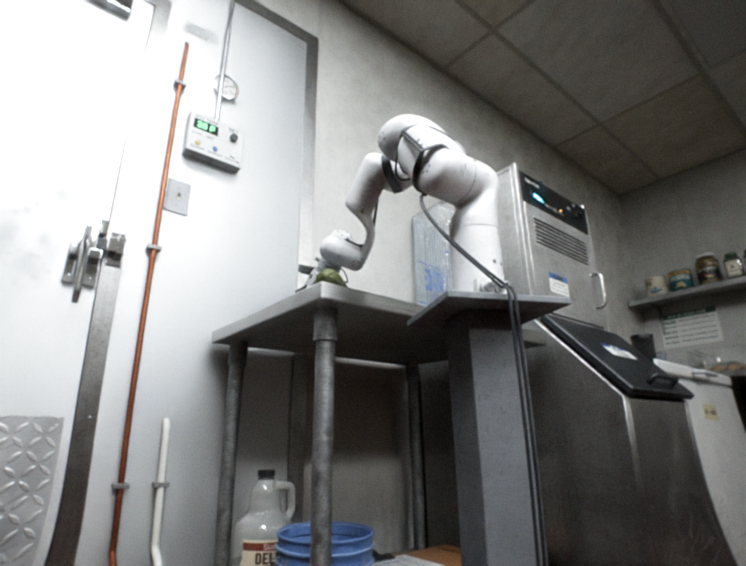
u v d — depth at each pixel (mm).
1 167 1126
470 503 714
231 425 1220
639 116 2975
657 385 1382
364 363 1716
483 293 715
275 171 1677
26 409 1037
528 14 2243
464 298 709
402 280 1969
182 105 1501
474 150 2631
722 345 3192
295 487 1411
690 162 3483
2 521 970
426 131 888
